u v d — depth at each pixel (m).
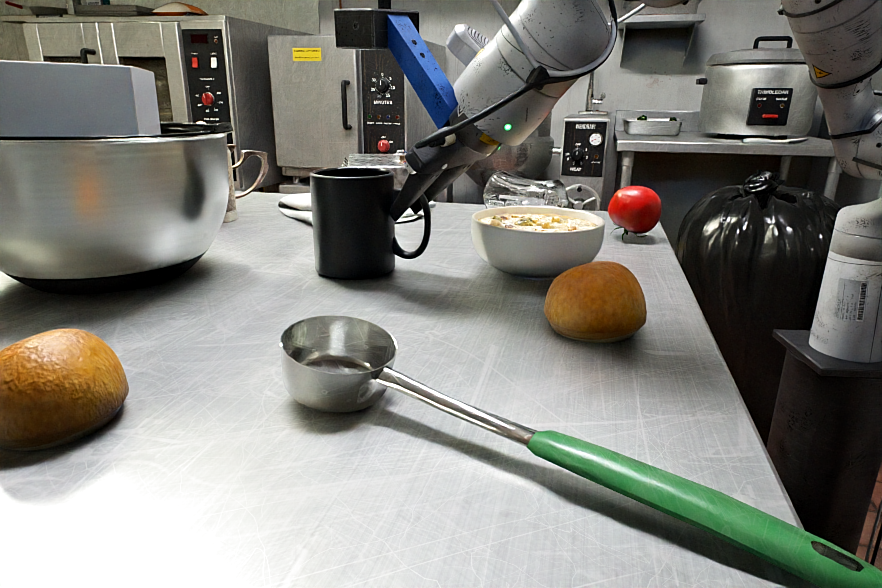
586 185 2.565
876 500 1.679
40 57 2.673
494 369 0.392
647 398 0.357
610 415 0.338
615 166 3.100
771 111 2.334
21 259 0.481
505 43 0.440
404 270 0.609
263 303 0.510
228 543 0.240
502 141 0.480
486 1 3.017
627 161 2.397
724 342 1.833
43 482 0.276
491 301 0.521
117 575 0.224
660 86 2.937
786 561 0.222
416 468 0.288
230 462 0.291
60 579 0.222
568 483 0.278
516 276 0.590
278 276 0.584
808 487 0.872
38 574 0.224
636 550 0.238
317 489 0.272
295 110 2.613
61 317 0.474
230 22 2.471
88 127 0.476
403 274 0.595
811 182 2.812
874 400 0.808
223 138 0.561
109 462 0.291
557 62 0.428
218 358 0.404
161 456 0.296
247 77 2.621
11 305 0.499
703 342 0.439
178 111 2.584
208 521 0.252
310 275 0.589
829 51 0.668
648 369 0.395
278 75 2.584
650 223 0.724
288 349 0.357
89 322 0.464
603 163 2.521
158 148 0.483
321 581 0.221
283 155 2.691
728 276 1.758
